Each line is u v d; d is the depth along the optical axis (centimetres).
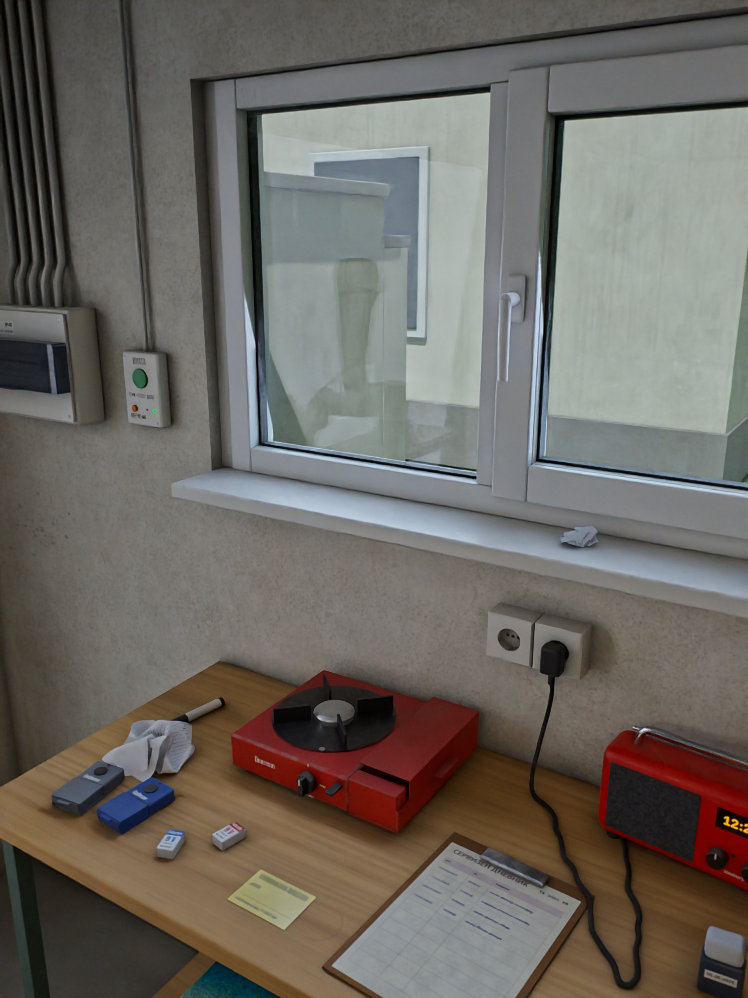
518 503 141.7
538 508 140.0
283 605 172.5
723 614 125.5
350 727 145.6
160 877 122.0
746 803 114.5
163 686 199.3
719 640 126.8
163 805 136.6
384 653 161.5
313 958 108.2
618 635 135.2
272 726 146.1
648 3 111.4
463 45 126.9
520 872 121.3
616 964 106.6
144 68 158.1
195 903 117.2
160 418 173.8
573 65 118.4
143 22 155.7
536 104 122.4
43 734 231.8
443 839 129.8
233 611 180.6
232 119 153.5
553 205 128.1
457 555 133.4
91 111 167.7
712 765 121.6
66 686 220.4
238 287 162.0
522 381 133.8
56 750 230.3
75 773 145.8
